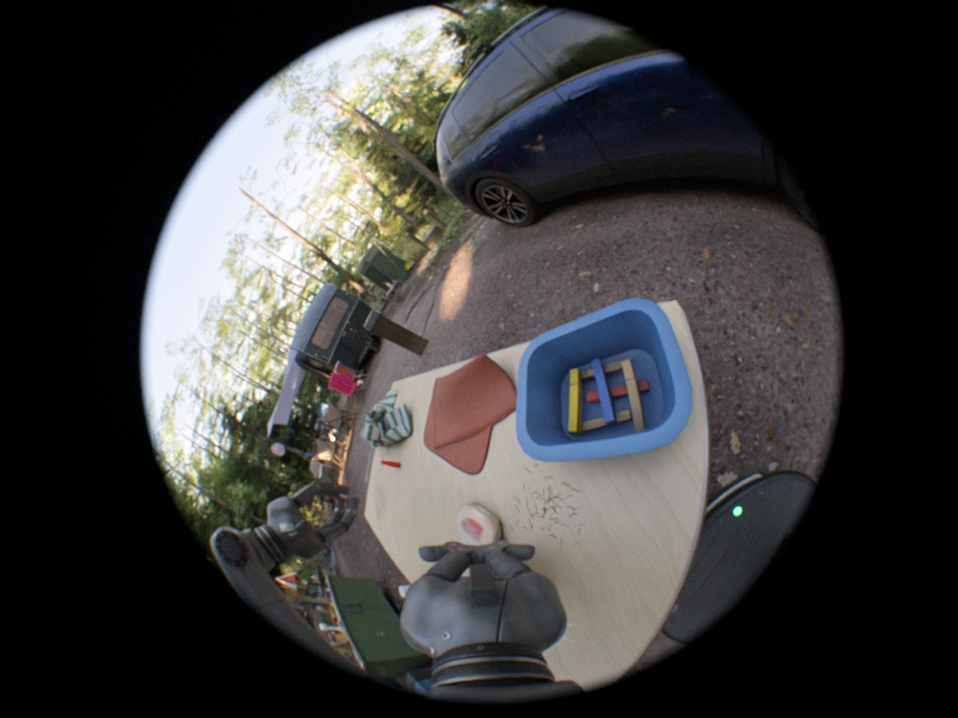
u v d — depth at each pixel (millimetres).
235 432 5111
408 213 9540
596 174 1017
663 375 154
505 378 340
